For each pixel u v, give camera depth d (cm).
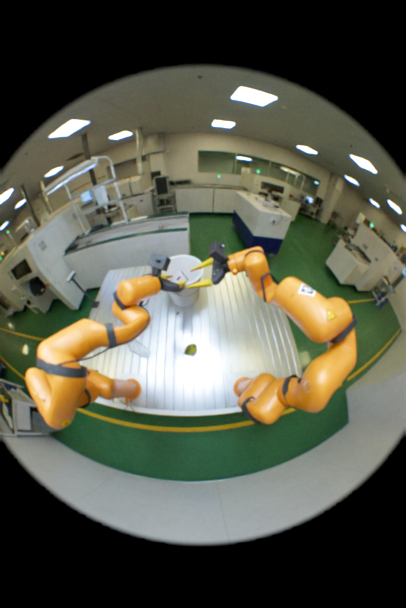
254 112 76.1
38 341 143.7
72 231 146.5
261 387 39.9
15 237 284.0
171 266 90.0
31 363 116.1
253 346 81.1
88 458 61.1
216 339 82.9
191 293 84.3
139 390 62.9
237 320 90.1
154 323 88.6
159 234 140.8
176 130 221.9
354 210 405.2
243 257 44.7
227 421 112.0
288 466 61.8
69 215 129.0
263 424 106.4
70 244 154.5
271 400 29.1
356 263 161.7
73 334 21.6
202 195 328.8
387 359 85.0
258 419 28.7
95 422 97.1
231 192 320.6
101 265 164.6
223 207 363.8
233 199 340.0
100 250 143.8
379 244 114.8
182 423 111.0
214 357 76.6
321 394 14.7
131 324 32.4
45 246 98.4
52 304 193.2
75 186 321.7
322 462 39.6
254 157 346.1
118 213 232.7
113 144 209.1
